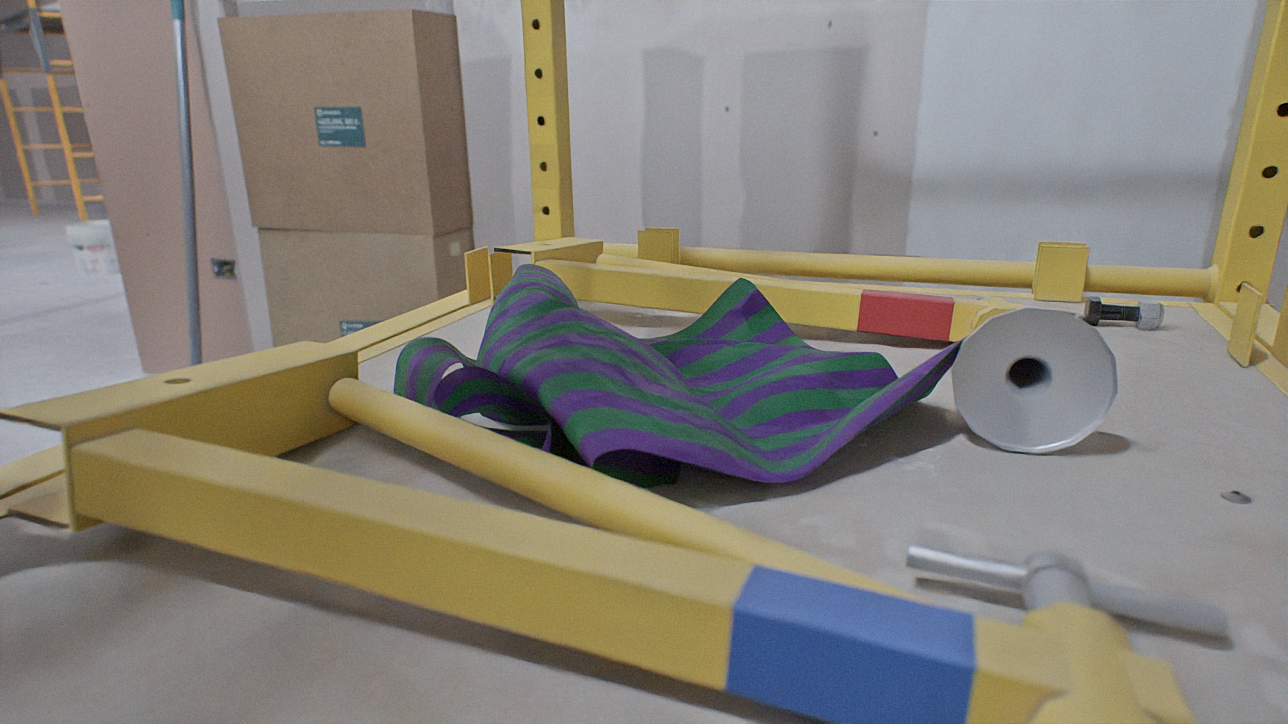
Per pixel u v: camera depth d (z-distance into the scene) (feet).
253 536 1.021
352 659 0.956
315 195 7.549
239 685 0.918
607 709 0.869
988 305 2.015
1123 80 5.701
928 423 1.616
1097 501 1.299
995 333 1.469
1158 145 5.739
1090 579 0.990
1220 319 2.306
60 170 28.121
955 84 6.059
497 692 0.897
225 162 8.172
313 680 0.923
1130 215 5.917
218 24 7.361
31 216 25.030
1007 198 6.158
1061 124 5.901
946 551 1.039
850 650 0.774
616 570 0.862
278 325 8.183
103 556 1.188
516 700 0.885
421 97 6.906
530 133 3.125
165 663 0.958
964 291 2.690
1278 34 2.275
